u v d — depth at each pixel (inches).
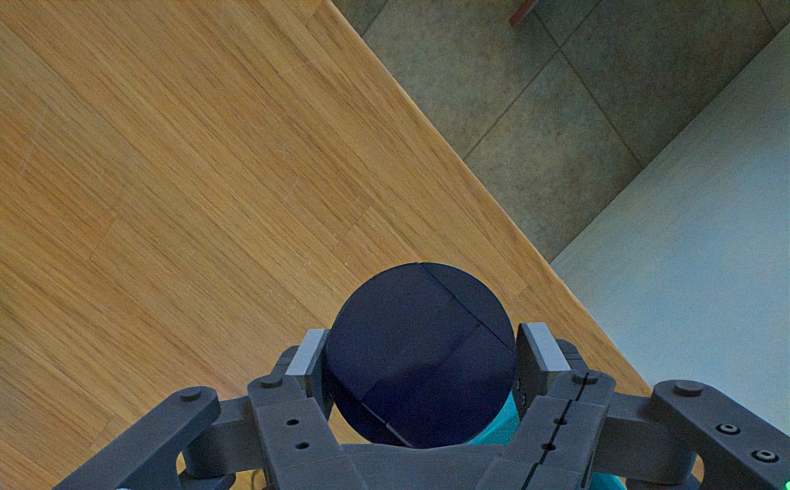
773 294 23.63
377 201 13.80
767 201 28.39
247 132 13.07
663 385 4.24
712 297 26.79
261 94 12.75
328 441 3.55
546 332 5.50
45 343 15.15
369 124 13.06
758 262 25.79
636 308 31.69
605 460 4.51
